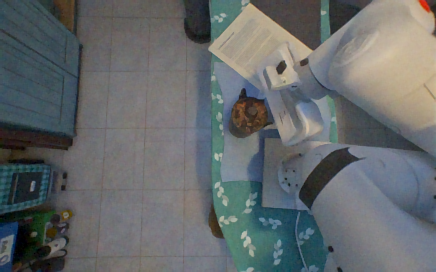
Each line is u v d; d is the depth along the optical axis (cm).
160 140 142.7
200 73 149.0
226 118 52.9
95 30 152.8
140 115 144.9
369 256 14.3
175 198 137.9
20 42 102.2
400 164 19.6
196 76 148.7
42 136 117.9
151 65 149.6
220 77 54.3
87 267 132.4
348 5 155.9
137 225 135.6
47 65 116.2
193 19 132.5
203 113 145.2
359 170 17.9
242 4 57.1
